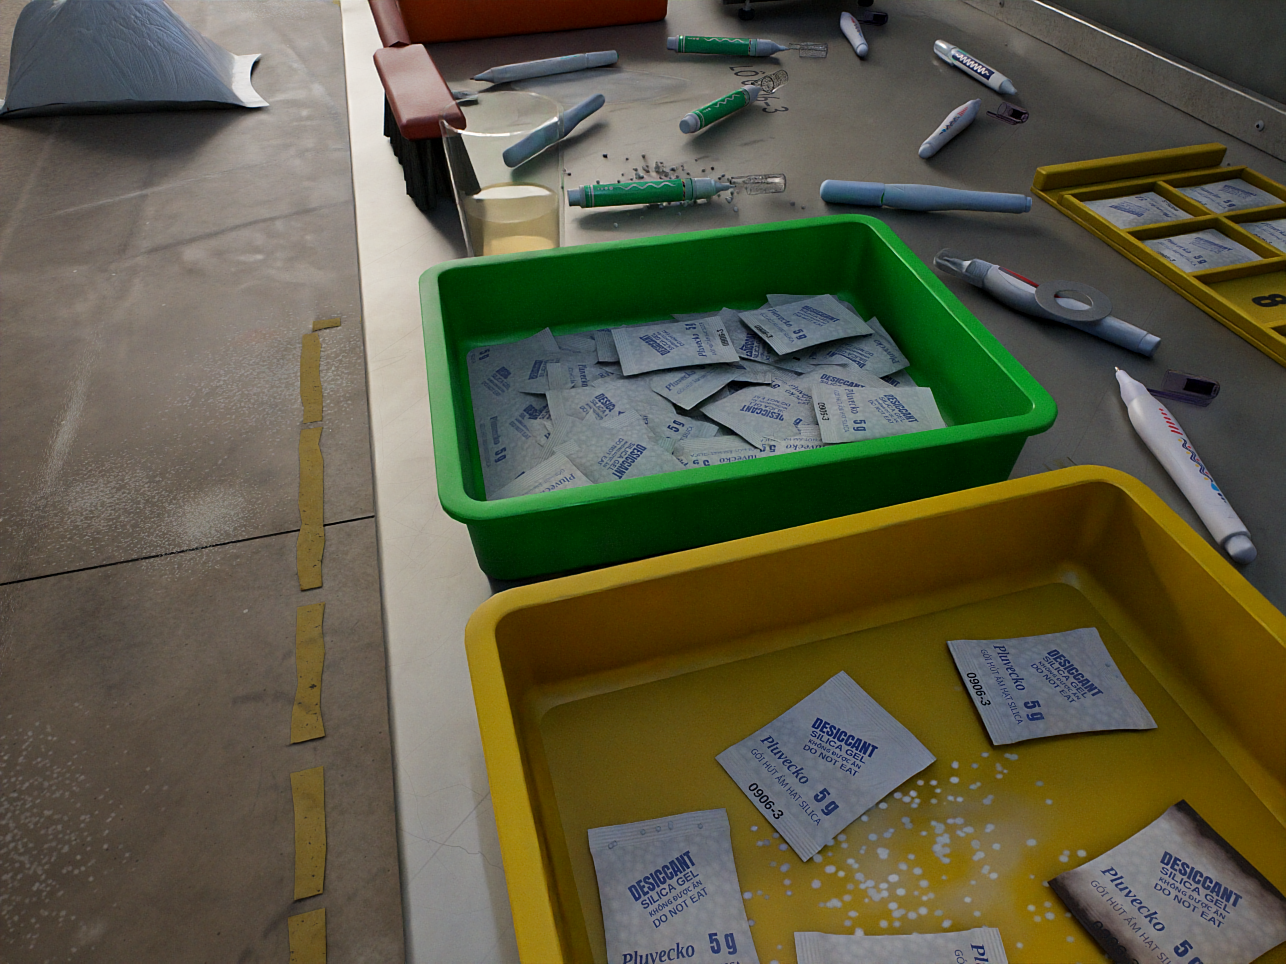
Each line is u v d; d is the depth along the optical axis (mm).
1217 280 547
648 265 501
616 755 313
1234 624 305
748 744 313
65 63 2987
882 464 376
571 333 511
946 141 712
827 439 416
